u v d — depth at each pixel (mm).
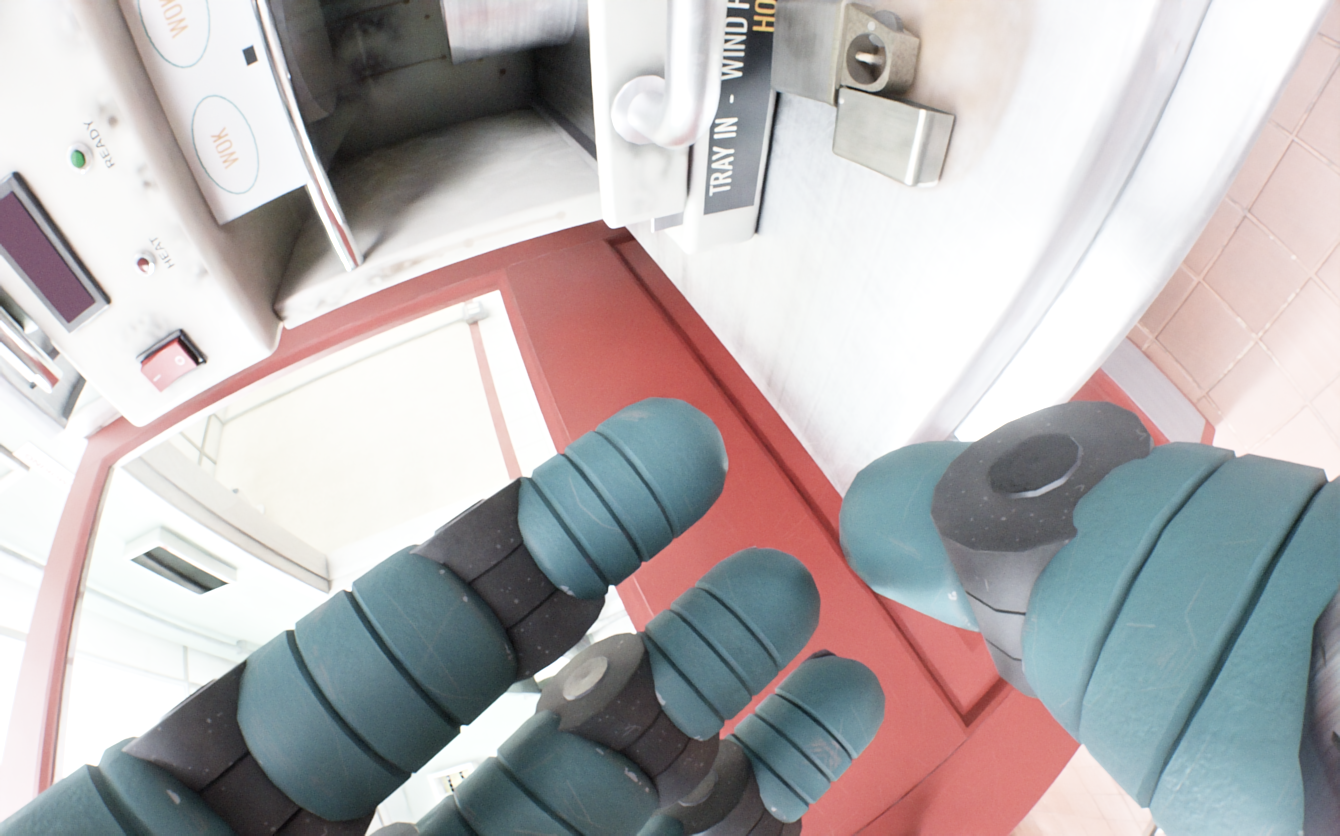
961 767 240
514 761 52
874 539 67
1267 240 299
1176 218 90
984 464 53
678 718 62
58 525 252
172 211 92
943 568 53
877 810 227
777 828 64
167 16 51
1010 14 72
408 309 589
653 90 136
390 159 277
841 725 75
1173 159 82
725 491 408
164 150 78
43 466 299
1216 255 400
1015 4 69
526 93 340
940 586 53
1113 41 53
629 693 60
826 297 198
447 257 206
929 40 97
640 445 70
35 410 152
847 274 180
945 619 56
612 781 51
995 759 239
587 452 69
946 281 136
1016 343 168
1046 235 97
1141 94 61
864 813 226
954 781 233
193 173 98
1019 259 108
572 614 61
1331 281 209
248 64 87
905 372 170
